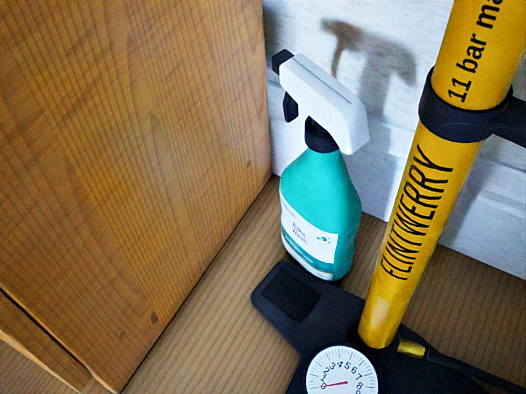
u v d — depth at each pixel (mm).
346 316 547
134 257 444
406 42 445
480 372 486
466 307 558
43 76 281
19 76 267
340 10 455
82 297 398
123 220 406
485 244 562
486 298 562
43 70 279
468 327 545
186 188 479
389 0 423
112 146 357
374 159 554
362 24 454
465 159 261
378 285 393
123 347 493
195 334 559
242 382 527
